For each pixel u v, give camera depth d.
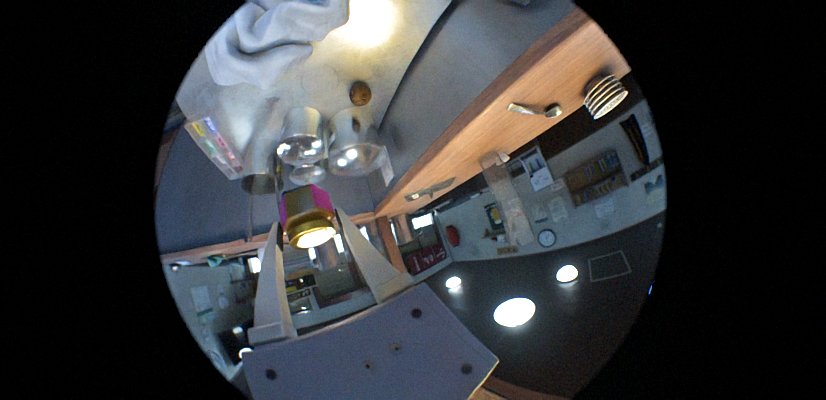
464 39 0.147
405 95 0.317
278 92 0.187
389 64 0.246
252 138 0.239
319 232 0.127
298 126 0.235
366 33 0.159
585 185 1.054
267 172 0.259
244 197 0.368
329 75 0.218
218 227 0.265
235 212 0.330
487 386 0.189
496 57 0.125
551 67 0.078
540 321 0.658
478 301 1.452
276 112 0.227
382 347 0.051
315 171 0.369
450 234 3.103
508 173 2.063
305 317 1.637
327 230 0.135
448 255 3.508
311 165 0.349
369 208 0.639
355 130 0.309
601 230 0.867
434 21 0.157
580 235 1.150
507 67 0.109
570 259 1.084
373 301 2.329
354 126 0.312
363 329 0.057
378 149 0.343
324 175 0.413
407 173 0.339
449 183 0.472
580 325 0.342
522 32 0.077
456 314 1.372
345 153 0.306
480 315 1.173
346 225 0.139
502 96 0.131
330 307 1.933
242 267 1.317
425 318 0.069
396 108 0.362
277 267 0.081
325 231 0.133
